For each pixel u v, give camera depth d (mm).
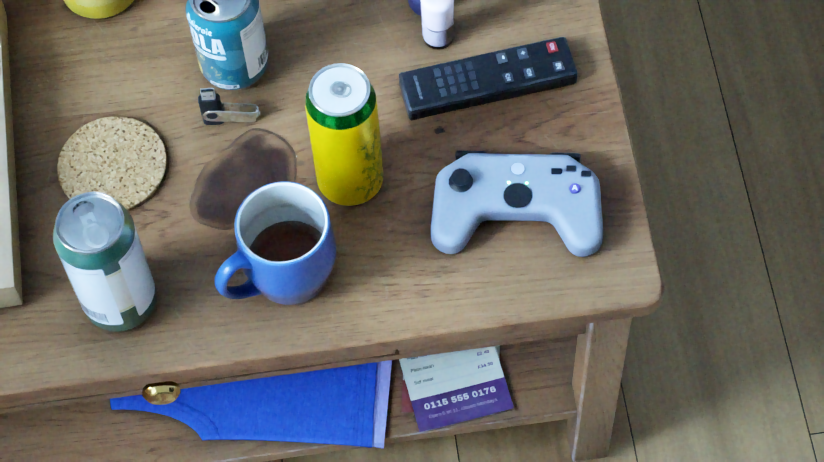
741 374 1982
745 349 1996
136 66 1684
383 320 1552
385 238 1589
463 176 1575
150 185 1615
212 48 1597
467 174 1575
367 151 1529
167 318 1559
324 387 1839
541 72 1644
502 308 1554
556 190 1576
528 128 1638
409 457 1949
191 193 1617
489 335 1561
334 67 1498
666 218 2077
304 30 1697
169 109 1660
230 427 1821
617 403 1971
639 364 1992
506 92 1642
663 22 2206
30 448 1824
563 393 1835
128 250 1445
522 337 1663
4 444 1827
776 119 2136
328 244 1504
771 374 1981
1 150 1594
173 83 1673
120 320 1522
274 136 1643
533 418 1825
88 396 1648
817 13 2205
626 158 1620
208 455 1815
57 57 1691
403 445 1955
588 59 1672
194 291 1571
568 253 1577
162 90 1670
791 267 2043
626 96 2157
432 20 1637
